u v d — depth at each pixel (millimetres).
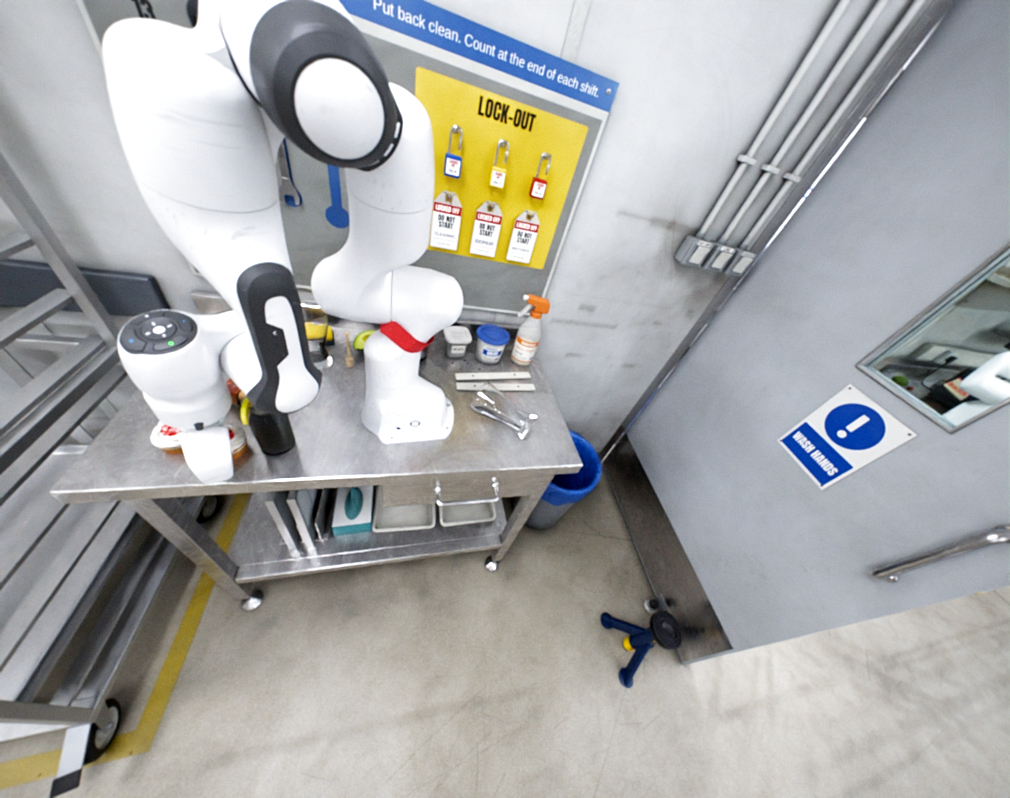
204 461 498
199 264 333
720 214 1018
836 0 715
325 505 1122
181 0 527
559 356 1305
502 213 862
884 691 1466
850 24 750
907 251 802
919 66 809
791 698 1348
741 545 1137
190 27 547
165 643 1011
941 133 764
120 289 788
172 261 792
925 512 737
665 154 861
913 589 744
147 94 238
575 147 791
